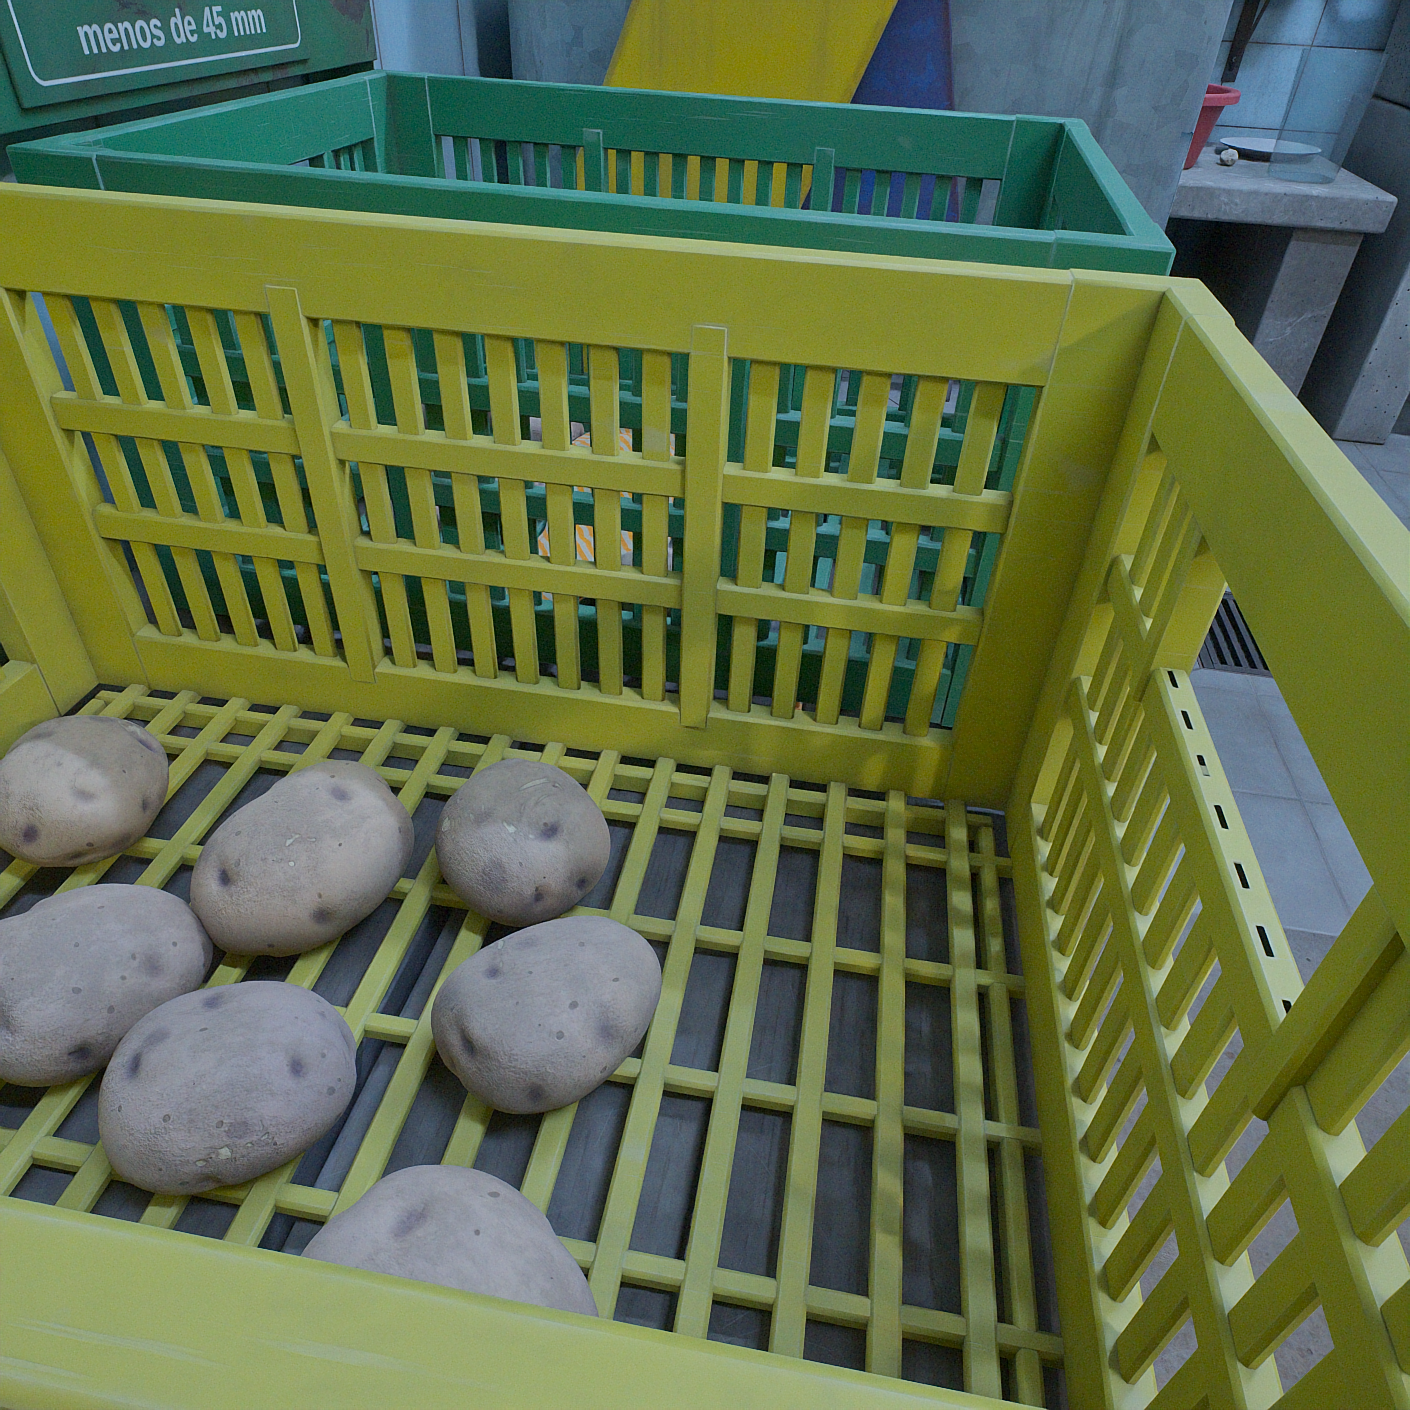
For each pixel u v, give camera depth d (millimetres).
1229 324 239
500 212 333
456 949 316
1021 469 302
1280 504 178
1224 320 241
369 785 314
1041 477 299
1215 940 186
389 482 405
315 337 316
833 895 340
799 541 330
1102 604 294
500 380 314
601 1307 235
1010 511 310
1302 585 166
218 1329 61
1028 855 333
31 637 382
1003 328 276
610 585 351
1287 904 975
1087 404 284
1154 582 253
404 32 718
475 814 313
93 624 401
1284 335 1895
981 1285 243
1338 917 964
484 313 298
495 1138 279
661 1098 290
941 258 314
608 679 379
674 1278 242
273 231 294
